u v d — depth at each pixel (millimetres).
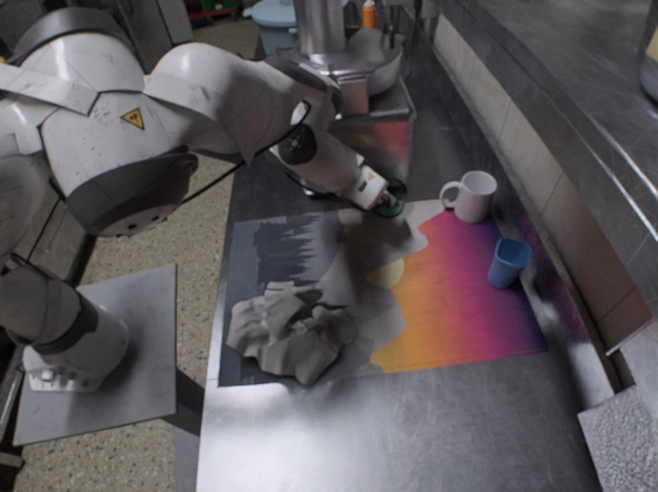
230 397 647
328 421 610
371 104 765
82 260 2046
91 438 1428
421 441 578
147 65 2766
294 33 1151
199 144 353
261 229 885
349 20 1946
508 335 673
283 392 646
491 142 869
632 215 132
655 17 132
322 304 748
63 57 259
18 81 252
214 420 624
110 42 284
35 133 266
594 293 569
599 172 149
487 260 779
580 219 589
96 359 621
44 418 602
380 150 814
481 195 770
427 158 999
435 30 1202
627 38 201
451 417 596
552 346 652
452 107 1089
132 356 670
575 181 168
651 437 357
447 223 851
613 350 416
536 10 230
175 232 2113
